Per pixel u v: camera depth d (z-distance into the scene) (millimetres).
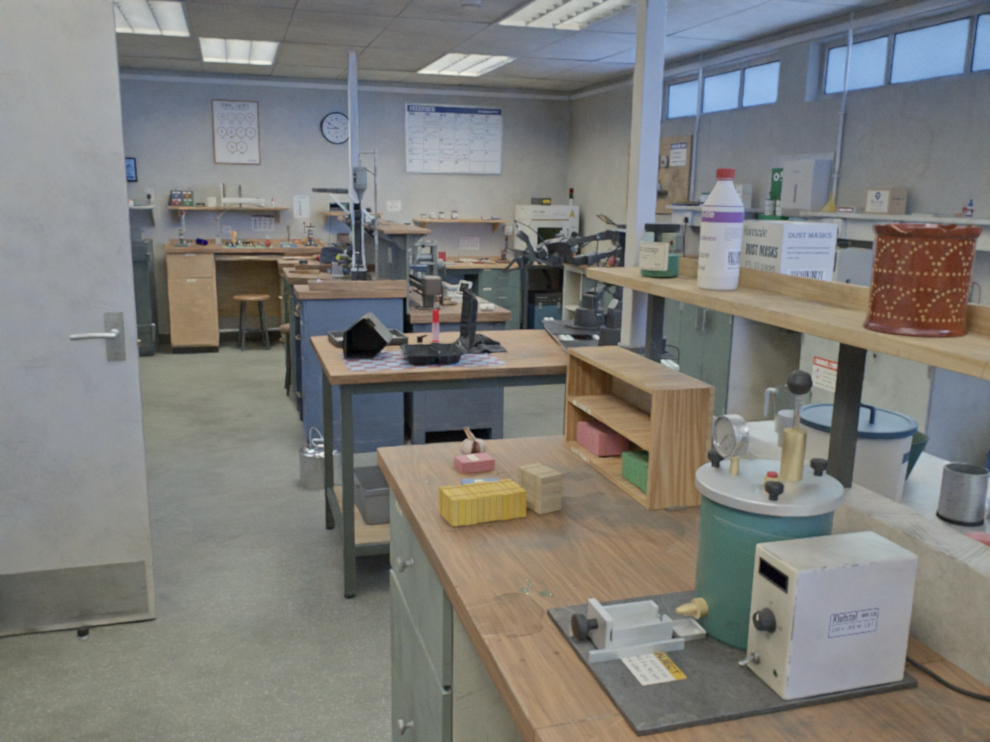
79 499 2831
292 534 3746
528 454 1956
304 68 7434
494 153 8698
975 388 3695
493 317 4957
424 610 1659
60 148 2605
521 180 8848
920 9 4307
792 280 1469
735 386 5152
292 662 2738
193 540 3665
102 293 2722
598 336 3603
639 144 1953
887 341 1062
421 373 3027
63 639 2853
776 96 5680
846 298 1341
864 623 1009
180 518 3905
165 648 2808
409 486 1733
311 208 8315
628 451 1918
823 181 5016
